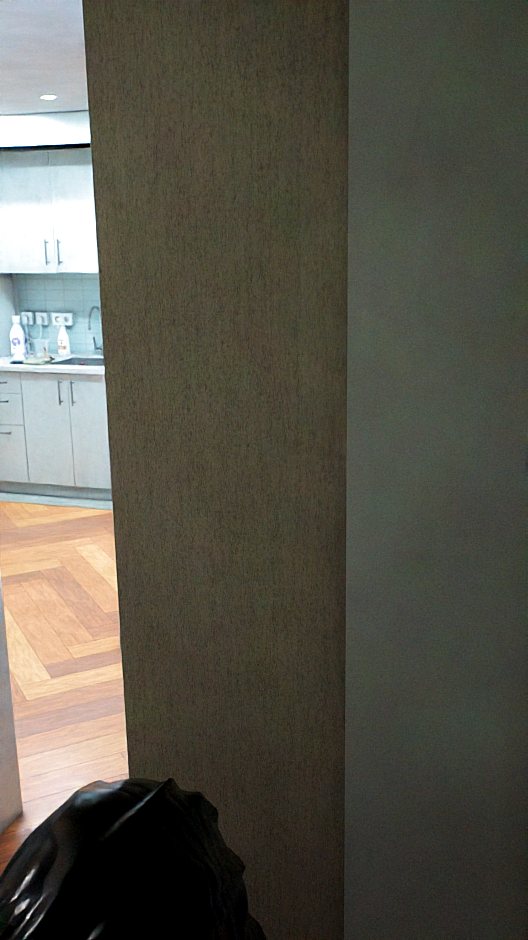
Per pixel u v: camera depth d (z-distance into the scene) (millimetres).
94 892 769
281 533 1112
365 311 992
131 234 1077
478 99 908
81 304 6574
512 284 940
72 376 6067
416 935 1164
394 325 986
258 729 1189
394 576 1056
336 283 1018
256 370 1071
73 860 782
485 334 960
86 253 6096
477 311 957
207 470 1121
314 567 1110
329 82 969
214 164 1027
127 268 1088
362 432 1026
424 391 994
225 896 872
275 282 1039
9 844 2809
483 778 1084
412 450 1014
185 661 1197
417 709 1088
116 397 1134
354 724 1118
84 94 4826
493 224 932
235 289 1055
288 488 1095
